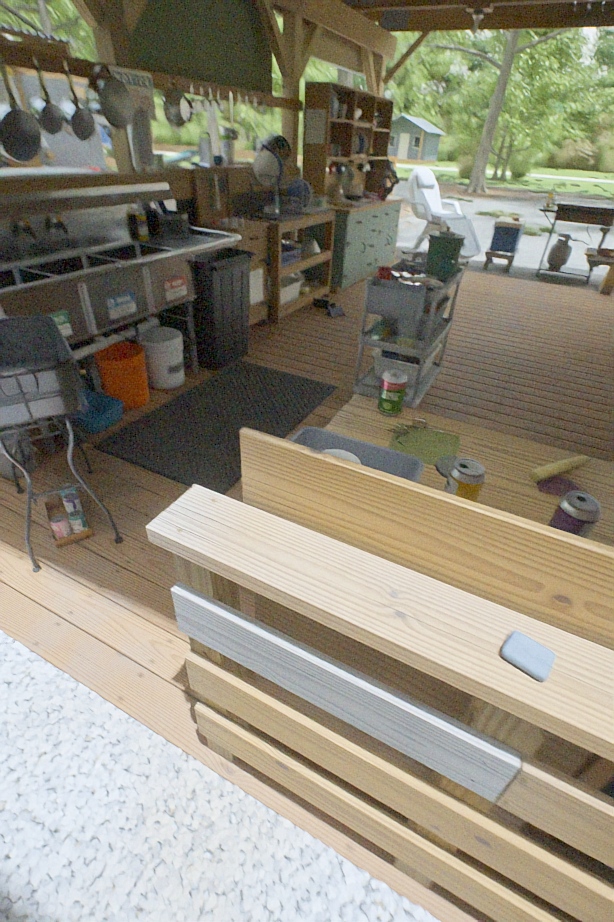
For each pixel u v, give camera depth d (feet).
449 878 3.197
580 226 38.565
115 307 8.347
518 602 2.278
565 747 2.660
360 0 15.778
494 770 2.284
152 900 3.572
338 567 2.422
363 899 3.651
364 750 2.919
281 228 13.098
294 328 14.391
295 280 15.602
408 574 2.408
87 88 8.547
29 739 4.470
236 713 3.464
